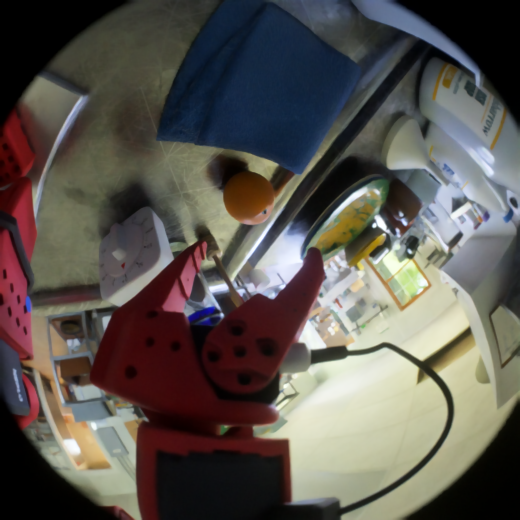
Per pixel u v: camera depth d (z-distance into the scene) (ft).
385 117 0.537
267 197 0.522
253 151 0.492
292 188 0.687
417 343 7.641
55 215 0.271
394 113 0.528
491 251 1.046
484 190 0.510
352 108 0.455
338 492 1.819
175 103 0.281
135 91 0.209
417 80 0.339
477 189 0.567
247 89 0.316
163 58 0.175
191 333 0.176
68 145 0.188
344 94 0.345
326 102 0.366
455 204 1.898
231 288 0.661
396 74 0.346
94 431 3.914
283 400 6.335
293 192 0.707
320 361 0.187
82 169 0.261
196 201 0.580
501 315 0.681
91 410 2.008
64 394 5.945
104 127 0.229
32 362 2.939
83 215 0.346
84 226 0.370
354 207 1.031
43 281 0.337
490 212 0.943
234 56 0.223
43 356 3.509
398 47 0.188
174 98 0.269
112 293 0.359
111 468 2.679
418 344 7.420
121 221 0.455
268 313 0.180
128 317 0.178
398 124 0.579
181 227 0.631
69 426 4.708
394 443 2.615
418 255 8.947
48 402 2.995
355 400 7.357
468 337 4.106
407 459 1.592
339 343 20.004
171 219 0.577
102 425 4.463
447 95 0.253
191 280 0.331
